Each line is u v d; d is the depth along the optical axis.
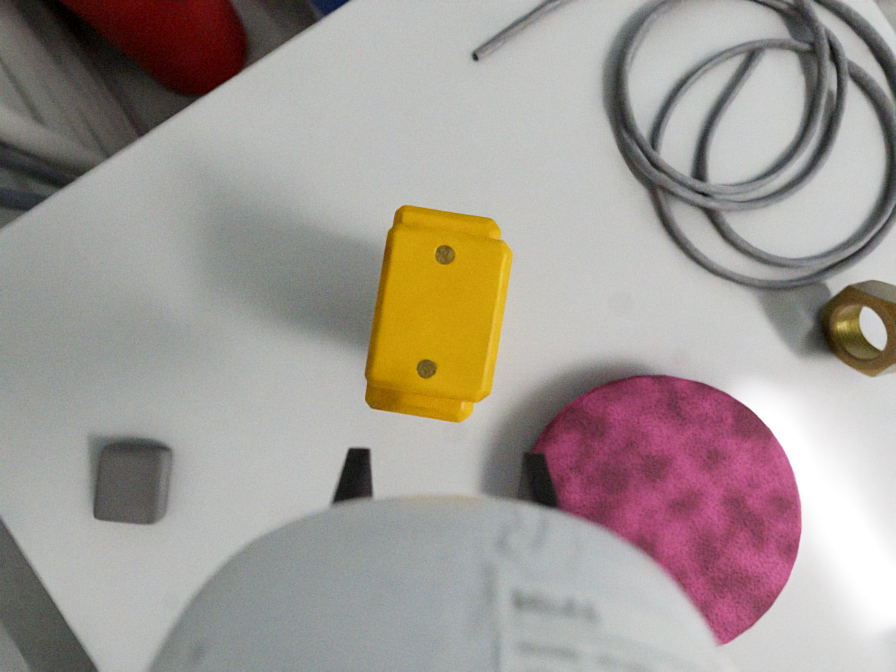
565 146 0.249
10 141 0.534
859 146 0.249
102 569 0.247
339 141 0.249
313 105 0.250
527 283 0.249
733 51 0.245
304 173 0.249
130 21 0.831
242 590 0.051
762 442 0.222
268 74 0.250
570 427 0.223
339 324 0.248
